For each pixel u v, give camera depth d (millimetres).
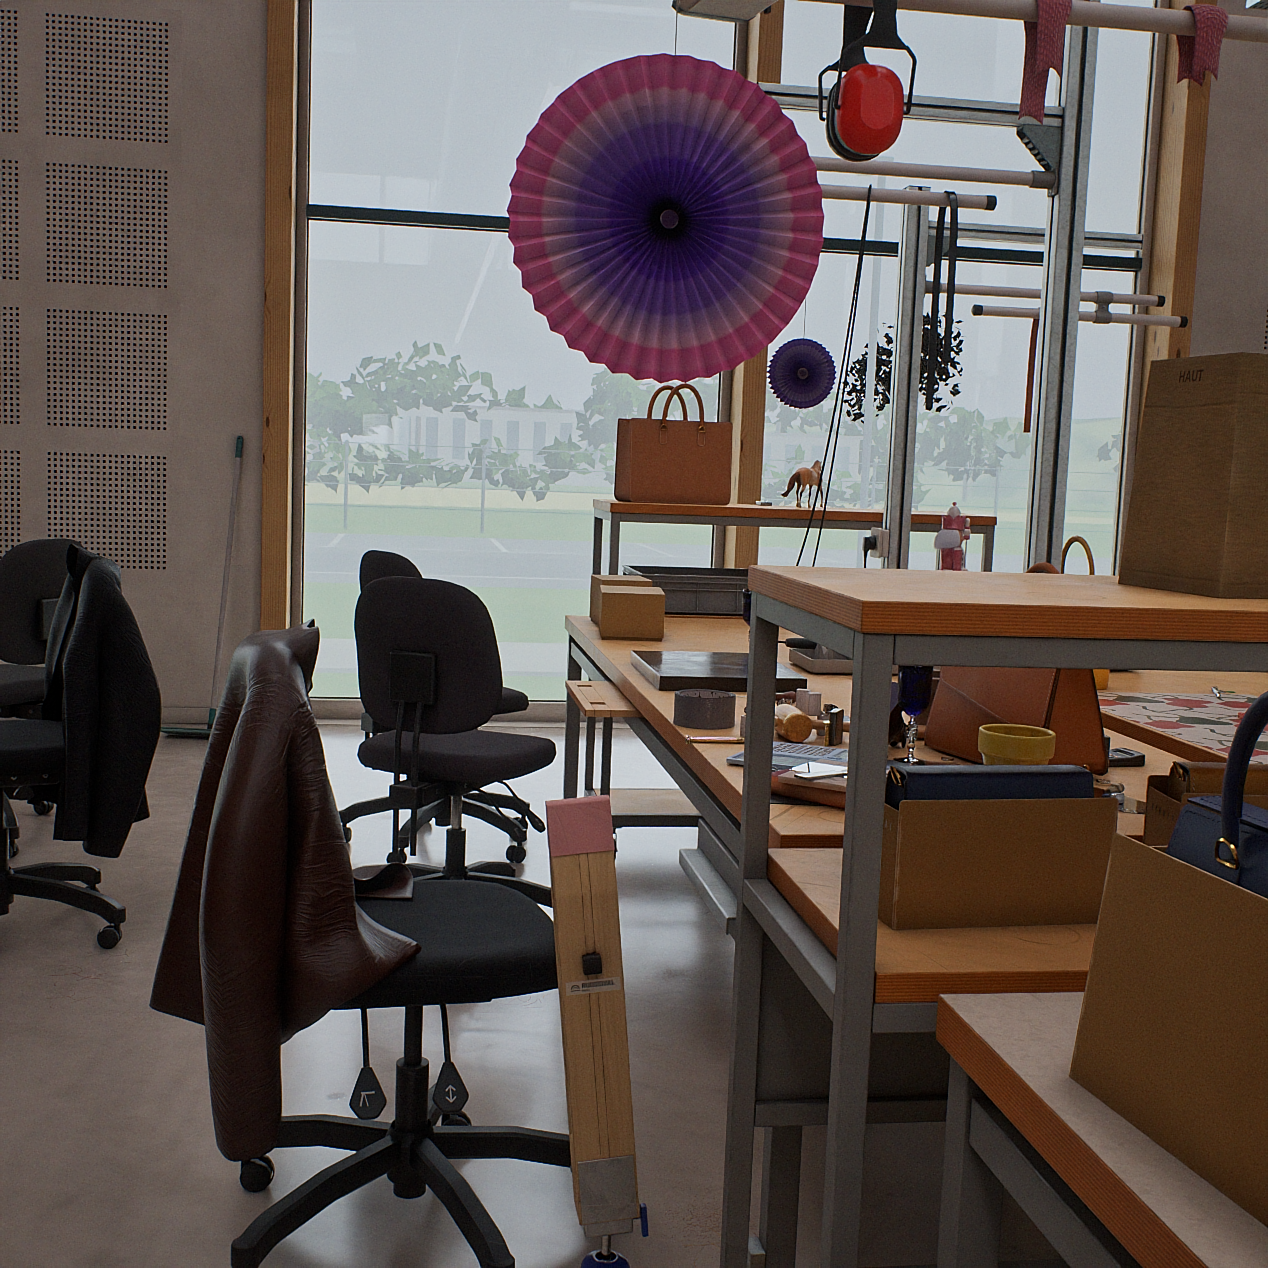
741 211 1774
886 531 3981
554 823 1784
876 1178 2566
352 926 2046
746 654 3345
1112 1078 1054
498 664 3501
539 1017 3251
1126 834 1885
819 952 1460
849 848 1310
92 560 3567
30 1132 2613
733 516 4470
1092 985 1091
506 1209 2410
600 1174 1824
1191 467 1519
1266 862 972
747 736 1710
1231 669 1338
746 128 1757
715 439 4609
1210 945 970
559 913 1780
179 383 6421
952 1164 1258
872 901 1312
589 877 1785
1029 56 1821
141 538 6482
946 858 1450
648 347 1773
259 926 1956
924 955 1375
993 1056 1151
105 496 6440
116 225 6310
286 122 6276
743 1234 1766
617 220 1743
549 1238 2325
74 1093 2778
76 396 6363
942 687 2413
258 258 6411
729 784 2106
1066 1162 1021
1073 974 1349
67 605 3729
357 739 6368
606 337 1769
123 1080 2843
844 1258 1347
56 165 6247
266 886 1959
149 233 6333
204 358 6425
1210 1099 952
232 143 6342
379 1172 2256
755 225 1781
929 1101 1783
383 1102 2081
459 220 6653
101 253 6313
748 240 1777
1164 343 7018
